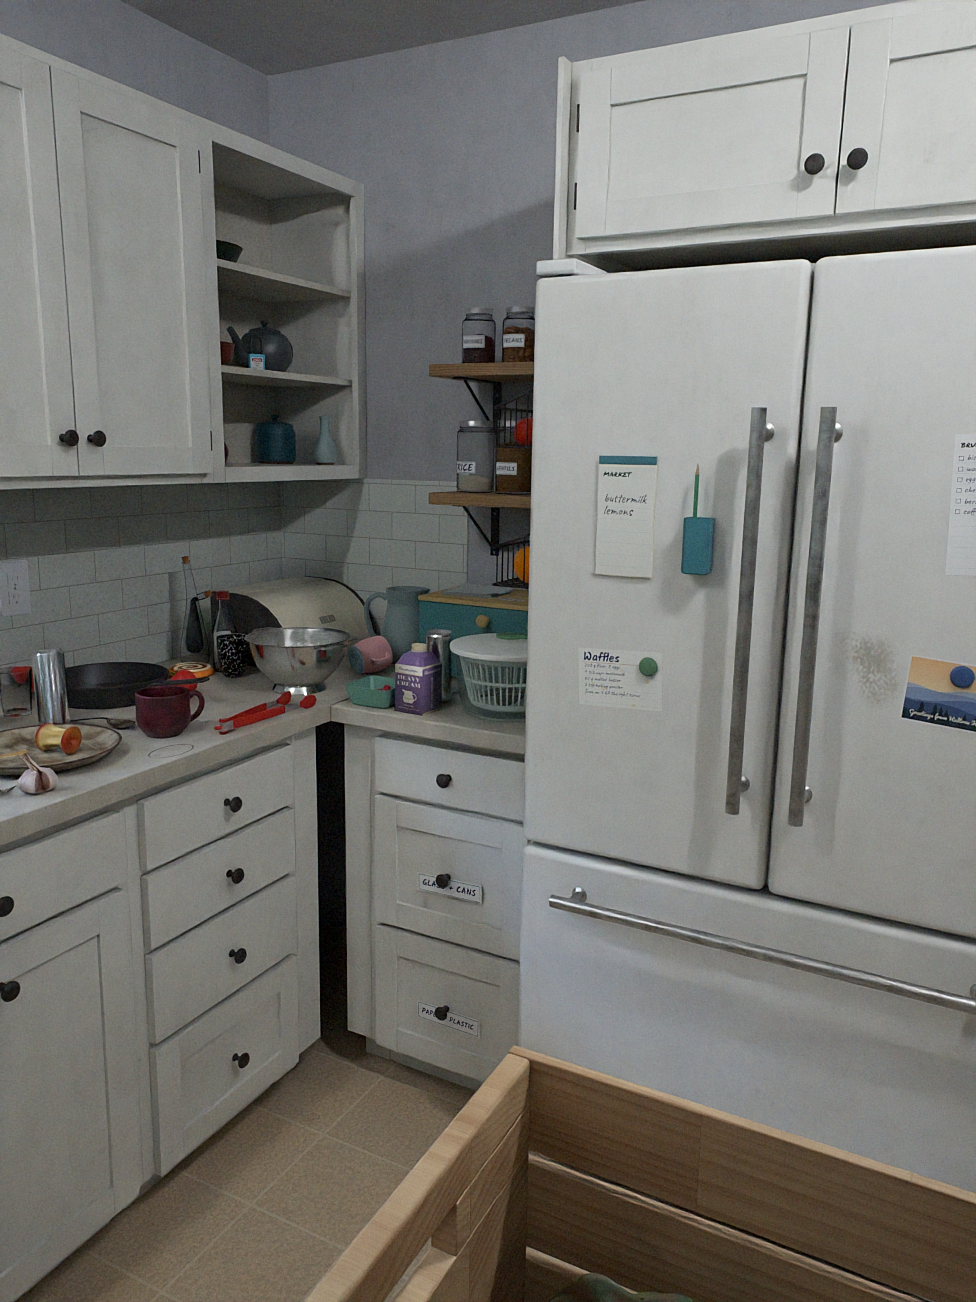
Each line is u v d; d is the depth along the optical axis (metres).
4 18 2.042
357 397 2.698
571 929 1.850
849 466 1.491
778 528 1.555
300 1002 2.264
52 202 1.802
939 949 1.545
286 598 2.590
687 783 1.695
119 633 2.445
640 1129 0.575
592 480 1.686
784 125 1.597
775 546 1.561
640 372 1.617
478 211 2.488
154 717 1.887
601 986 1.840
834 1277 0.537
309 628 2.408
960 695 1.471
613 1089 0.579
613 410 1.649
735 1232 0.565
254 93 2.675
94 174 1.883
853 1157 0.524
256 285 2.504
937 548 1.454
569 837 1.820
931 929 1.586
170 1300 1.754
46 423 1.844
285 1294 1.768
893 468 1.464
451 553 2.676
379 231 2.629
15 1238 1.627
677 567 1.641
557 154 1.757
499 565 2.623
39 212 1.781
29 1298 1.757
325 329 2.737
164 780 1.772
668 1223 0.577
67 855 1.621
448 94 2.475
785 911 1.652
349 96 2.606
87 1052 1.714
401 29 2.394
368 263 2.660
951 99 1.486
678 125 1.673
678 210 1.687
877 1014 1.607
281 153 2.339
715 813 1.680
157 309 2.045
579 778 1.791
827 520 1.472
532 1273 0.628
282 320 2.800
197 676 2.396
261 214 2.729
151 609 2.527
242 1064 2.026
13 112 1.729
